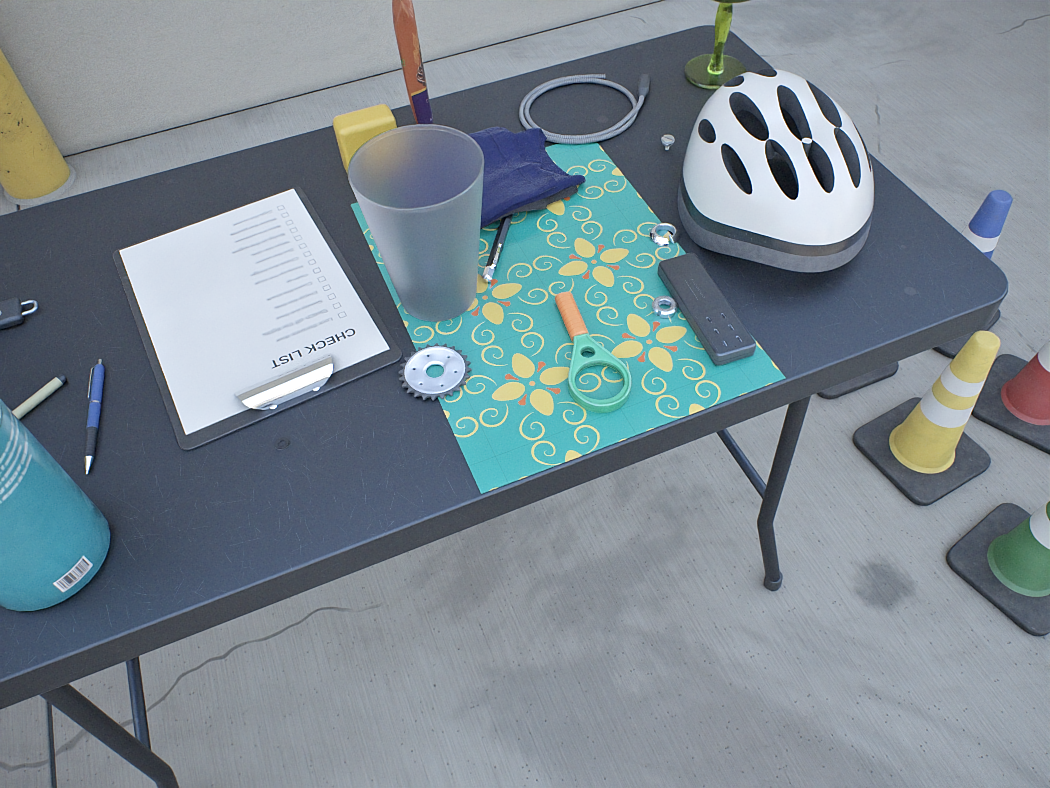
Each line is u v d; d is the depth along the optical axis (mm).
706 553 1501
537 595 1465
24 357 861
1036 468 1580
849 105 2312
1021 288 1864
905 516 1530
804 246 829
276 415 801
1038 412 1607
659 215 955
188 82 2305
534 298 881
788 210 818
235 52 2295
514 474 748
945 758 1275
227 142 2326
